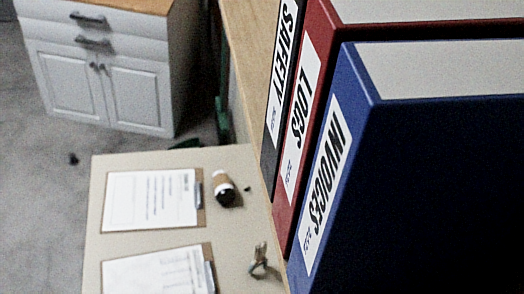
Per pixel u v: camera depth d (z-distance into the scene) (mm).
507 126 298
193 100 2924
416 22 331
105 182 1487
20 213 2260
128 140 2646
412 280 436
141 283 1265
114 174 1509
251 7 884
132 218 1402
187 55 2673
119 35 2242
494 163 324
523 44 323
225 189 1432
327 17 329
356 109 287
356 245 372
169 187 1493
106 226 1376
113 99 2535
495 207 367
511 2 364
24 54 3081
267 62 771
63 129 2658
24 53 3088
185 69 2681
